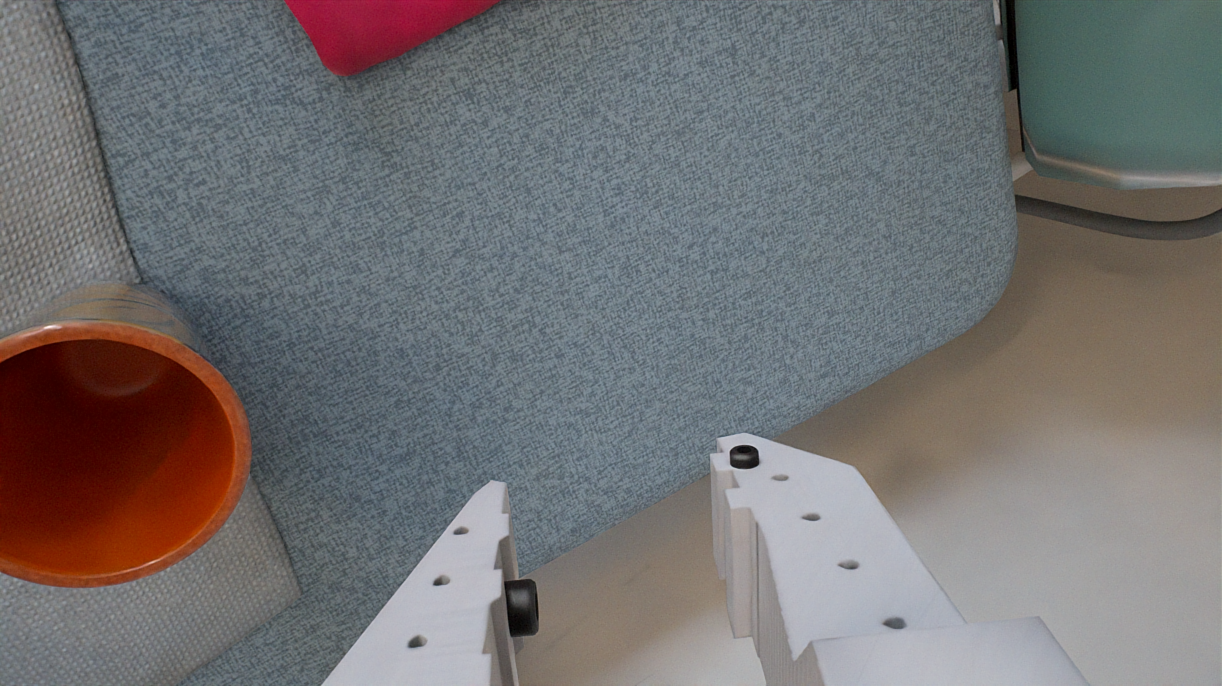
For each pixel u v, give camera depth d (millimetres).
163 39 196
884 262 292
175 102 201
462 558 102
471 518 110
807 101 261
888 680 64
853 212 280
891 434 416
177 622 240
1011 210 307
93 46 192
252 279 219
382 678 83
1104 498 347
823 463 114
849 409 441
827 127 267
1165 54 257
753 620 111
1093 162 288
